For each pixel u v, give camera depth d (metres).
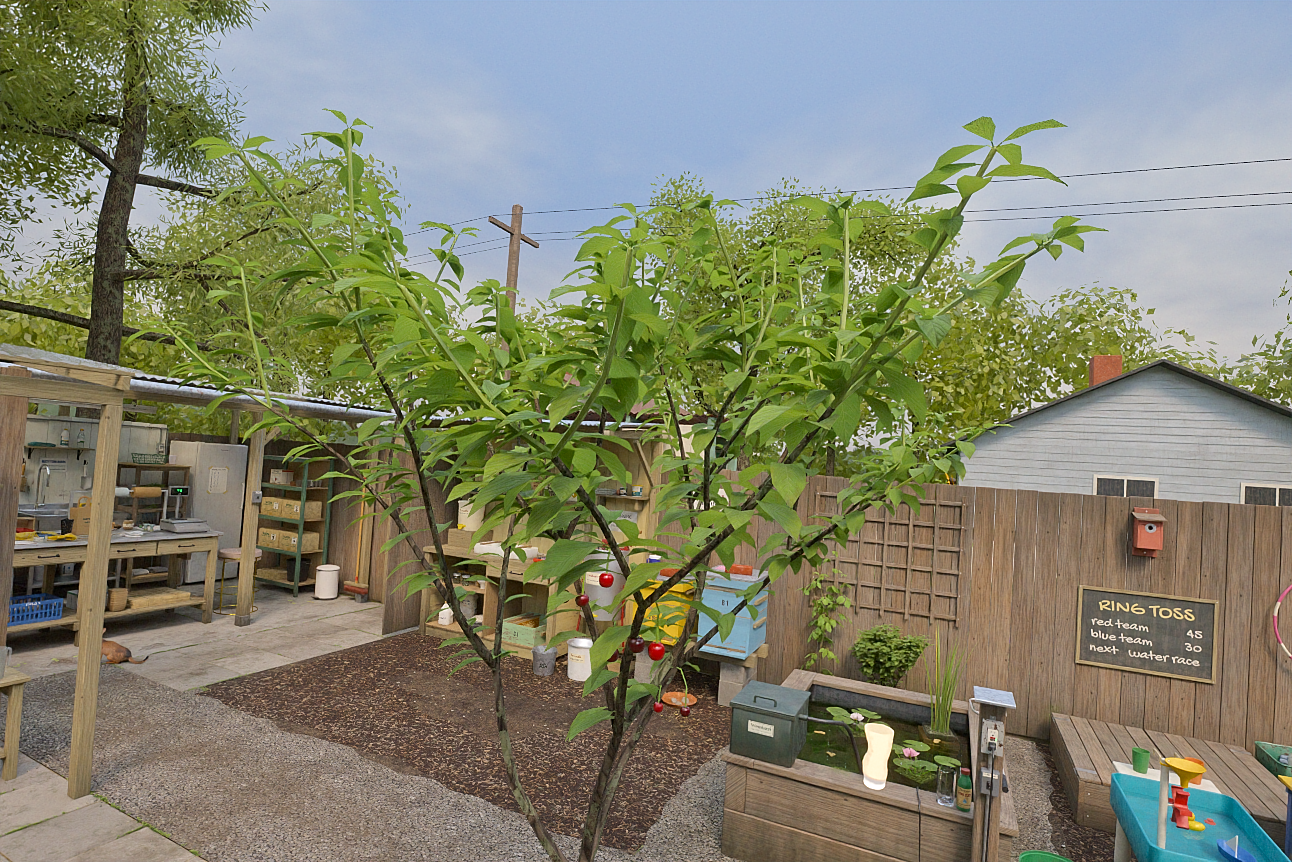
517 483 0.629
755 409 1.533
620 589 5.629
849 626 5.253
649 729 4.465
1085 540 4.590
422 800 3.349
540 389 0.567
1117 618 4.469
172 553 5.890
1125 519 4.494
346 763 3.680
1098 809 3.470
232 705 4.353
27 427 6.718
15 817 2.903
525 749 4.029
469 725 4.326
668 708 4.879
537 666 5.420
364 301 0.923
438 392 0.568
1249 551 4.184
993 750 2.408
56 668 4.748
